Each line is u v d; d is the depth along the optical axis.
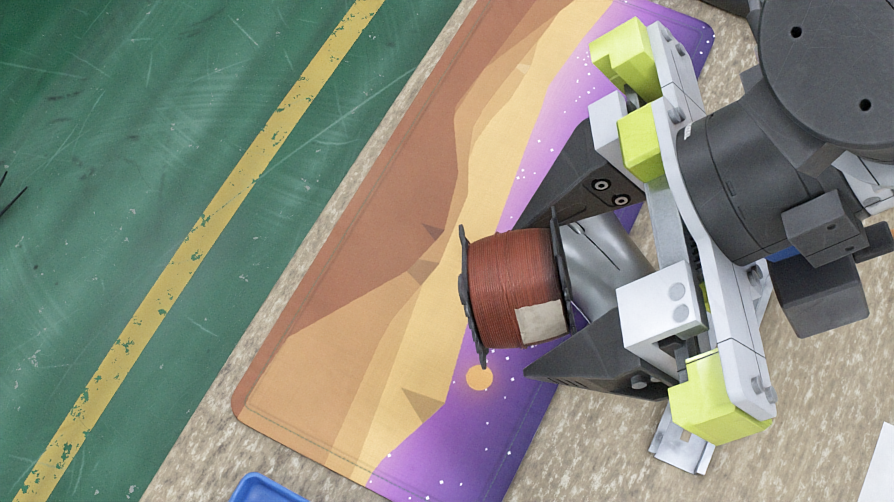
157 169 1.579
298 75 1.649
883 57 0.200
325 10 1.715
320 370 0.547
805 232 0.275
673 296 0.294
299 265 0.582
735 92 0.622
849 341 0.537
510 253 0.355
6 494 1.334
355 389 0.541
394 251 0.579
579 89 0.626
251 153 1.580
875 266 0.558
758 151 0.283
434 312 0.559
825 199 0.274
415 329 0.555
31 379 1.417
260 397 0.542
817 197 0.276
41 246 1.525
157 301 1.465
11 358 1.435
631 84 0.356
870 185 0.269
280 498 0.513
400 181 0.601
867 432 0.511
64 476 1.343
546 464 0.517
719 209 0.293
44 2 1.782
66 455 1.357
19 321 1.464
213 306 1.456
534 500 0.508
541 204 0.381
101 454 1.356
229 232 1.514
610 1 0.660
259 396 0.542
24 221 1.550
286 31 1.698
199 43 1.700
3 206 1.567
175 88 1.655
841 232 0.275
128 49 1.707
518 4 0.663
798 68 0.213
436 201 0.593
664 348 0.301
